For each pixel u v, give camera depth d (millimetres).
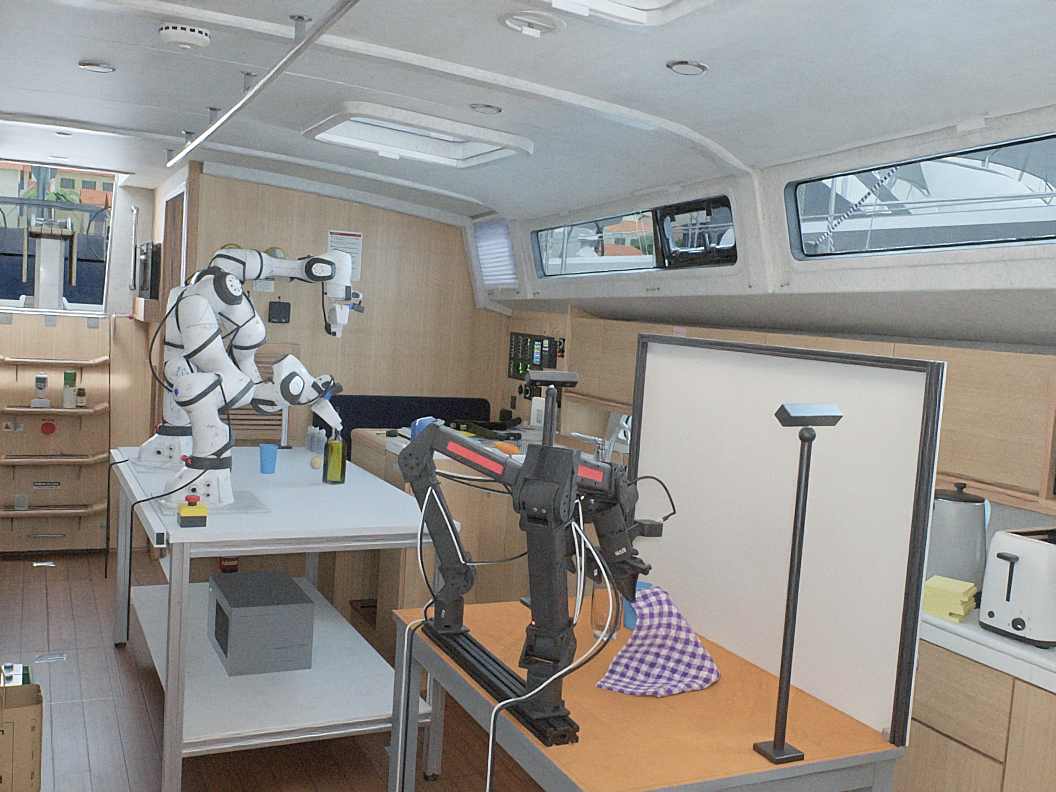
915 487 1720
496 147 3259
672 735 1731
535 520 1660
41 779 2955
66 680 3698
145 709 3494
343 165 4046
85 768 3041
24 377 5555
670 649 1959
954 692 1874
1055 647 1838
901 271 2351
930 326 2588
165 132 3713
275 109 3074
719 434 2250
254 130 3485
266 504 3136
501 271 4726
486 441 3998
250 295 4614
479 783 3120
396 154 3448
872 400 1841
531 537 1659
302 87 2742
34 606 4501
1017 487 2360
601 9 1811
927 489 1713
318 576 4655
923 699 1939
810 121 2338
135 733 3302
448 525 2069
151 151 4269
